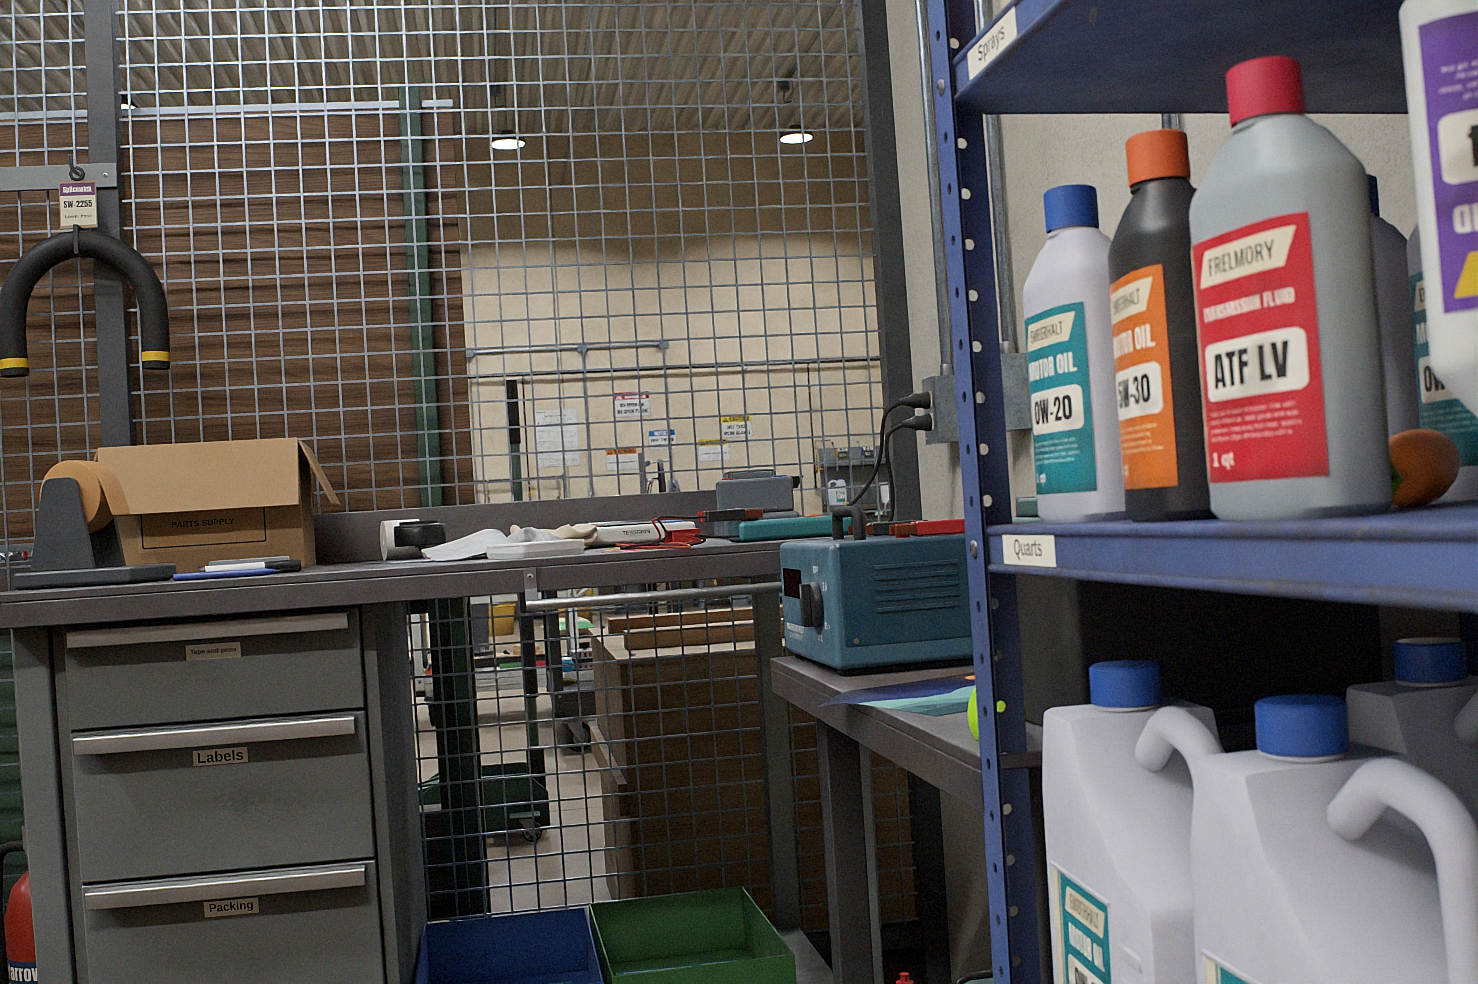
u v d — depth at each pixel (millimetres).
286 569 1902
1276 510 653
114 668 1787
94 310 2552
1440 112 563
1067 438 906
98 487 1855
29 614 1731
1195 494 758
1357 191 638
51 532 1852
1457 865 601
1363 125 1262
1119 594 1059
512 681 6757
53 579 1832
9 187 2405
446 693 2604
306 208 2623
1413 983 622
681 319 15006
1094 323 890
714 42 12296
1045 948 1055
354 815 1834
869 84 2688
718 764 2753
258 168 2512
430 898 2686
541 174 14790
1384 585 545
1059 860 946
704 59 12813
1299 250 635
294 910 1817
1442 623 1148
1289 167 637
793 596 1734
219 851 1803
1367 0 826
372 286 2640
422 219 2620
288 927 1815
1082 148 1866
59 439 2437
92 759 1779
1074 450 900
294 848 1819
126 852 1783
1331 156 637
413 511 2486
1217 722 1069
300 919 1818
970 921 2536
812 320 15253
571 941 2336
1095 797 889
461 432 2661
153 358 2388
